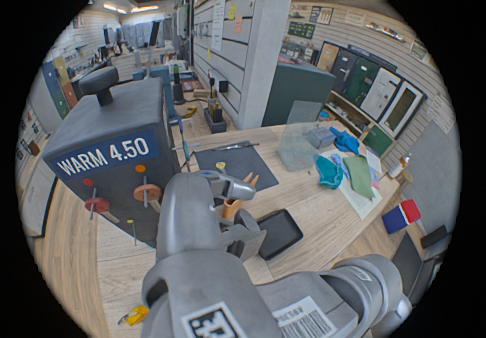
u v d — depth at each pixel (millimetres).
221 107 817
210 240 76
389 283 63
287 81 635
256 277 268
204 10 753
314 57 2548
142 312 164
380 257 89
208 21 727
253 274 272
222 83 665
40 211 725
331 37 2042
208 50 853
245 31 419
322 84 717
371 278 66
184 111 750
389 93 1333
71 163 83
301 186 439
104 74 85
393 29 942
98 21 1917
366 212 397
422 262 938
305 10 2189
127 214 168
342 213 389
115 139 93
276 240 323
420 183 1327
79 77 1415
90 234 933
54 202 975
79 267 714
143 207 171
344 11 1492
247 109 589
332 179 458
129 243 270
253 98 558
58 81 930
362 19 1304
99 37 2278
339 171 483
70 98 1303
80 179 98
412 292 695
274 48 420
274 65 473
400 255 1067
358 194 444
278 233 334
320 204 403
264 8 301
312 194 424
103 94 102
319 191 435
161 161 131
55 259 638
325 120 2641
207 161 457
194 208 87
